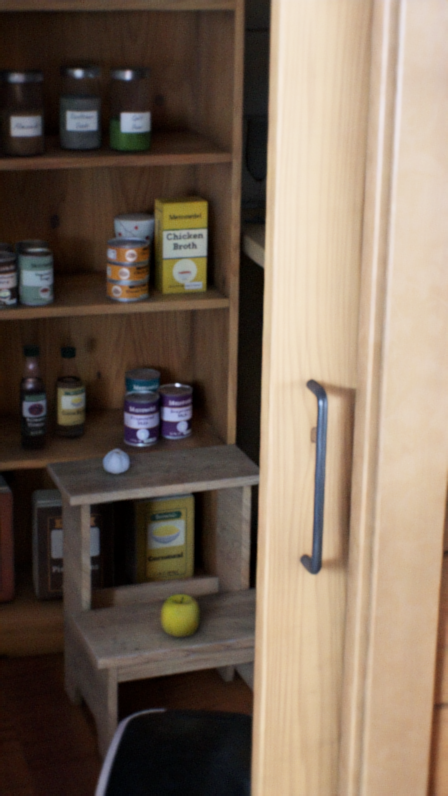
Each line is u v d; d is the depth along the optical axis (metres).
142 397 3.430
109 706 3.039
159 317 3.624
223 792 2.084
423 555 1.741
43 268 3.245
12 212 3.460
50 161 3.155
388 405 1.674
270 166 1.645
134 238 3.354
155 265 3.402
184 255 3.358
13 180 3.440
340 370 1.711
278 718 1.822
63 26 3.370
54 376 3.599
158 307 3.308
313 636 1.802
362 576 1.744
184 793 2.077
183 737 2.217
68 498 3.078
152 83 3.458
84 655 3.183
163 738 2.217
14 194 3.450
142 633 3.079
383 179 1.610
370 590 1.747
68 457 3.354
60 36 3.375
